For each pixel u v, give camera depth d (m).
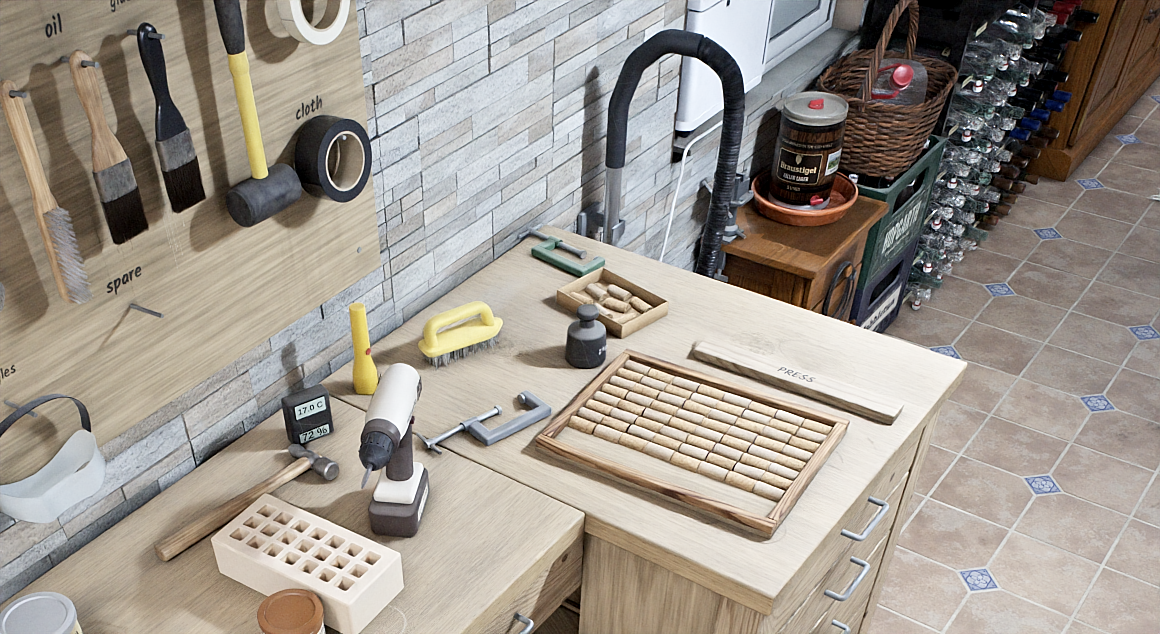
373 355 2.010
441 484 1.757
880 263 3.208
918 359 1.931
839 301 3.081
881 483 1.876
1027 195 4.117
